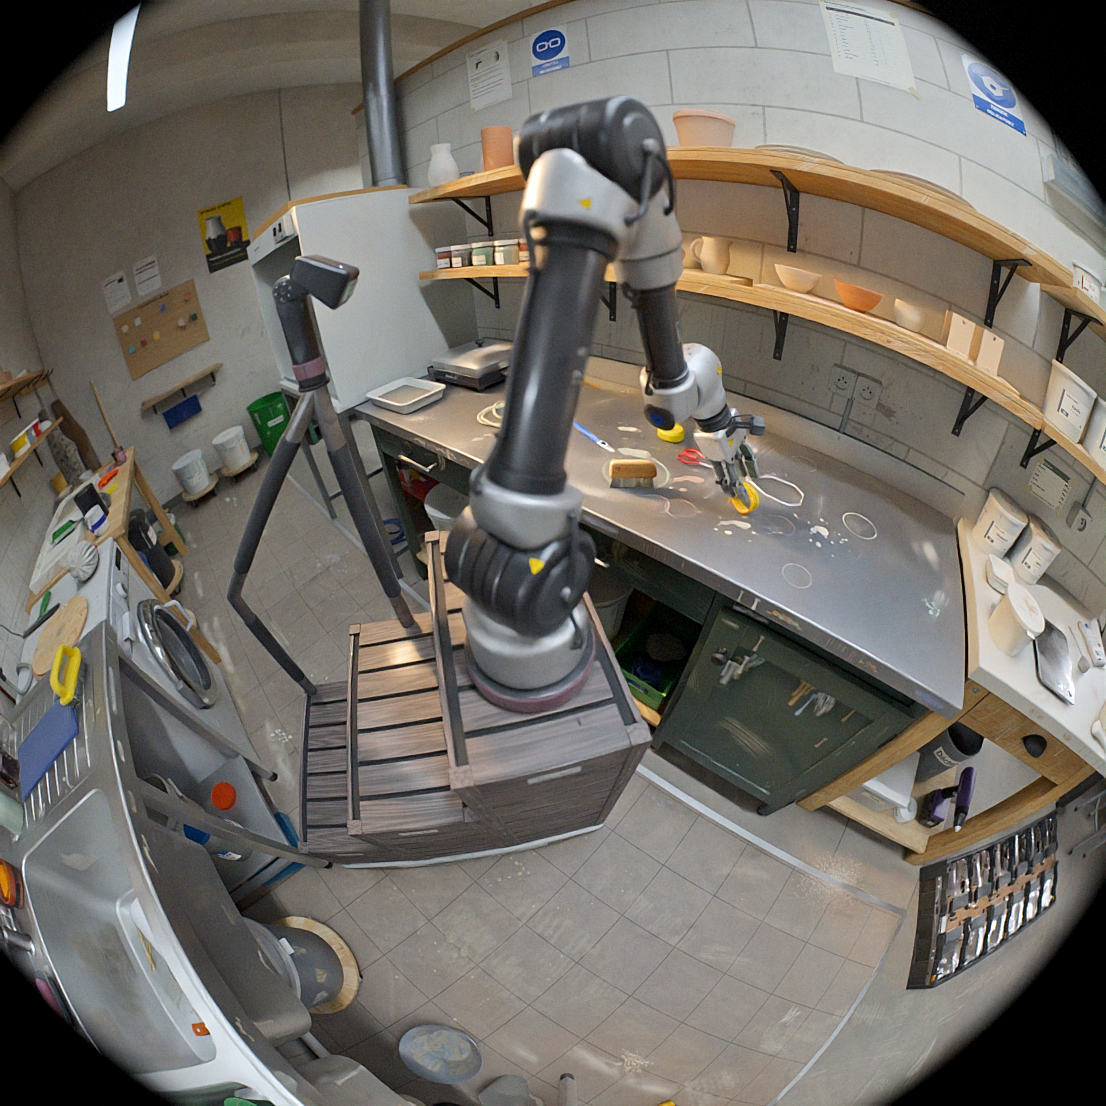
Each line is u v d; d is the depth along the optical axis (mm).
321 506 2428
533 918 846
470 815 595
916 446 712
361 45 678
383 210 1033
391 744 699
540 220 260
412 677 812
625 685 533
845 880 733
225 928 331
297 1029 224
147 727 776
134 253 1467
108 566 823
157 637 900
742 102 479
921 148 261
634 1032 517
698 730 959
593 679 542
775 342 864
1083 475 296
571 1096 292
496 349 1315
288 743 1276
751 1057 334
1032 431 412
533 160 242
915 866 651
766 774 846
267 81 1180
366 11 511
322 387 532
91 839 289
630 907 847
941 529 667
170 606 1270
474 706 522
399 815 593
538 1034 541
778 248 707
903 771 756
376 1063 402
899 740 606
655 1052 444
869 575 598
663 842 990
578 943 776
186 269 1897
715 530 719
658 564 772
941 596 531
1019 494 501
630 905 852
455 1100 316
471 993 654
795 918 695
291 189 2141
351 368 1274
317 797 797
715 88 486
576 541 372
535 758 463
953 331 405
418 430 1109
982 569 533
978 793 718
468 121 944
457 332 1533
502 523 362
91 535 971
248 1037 120
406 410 1194
